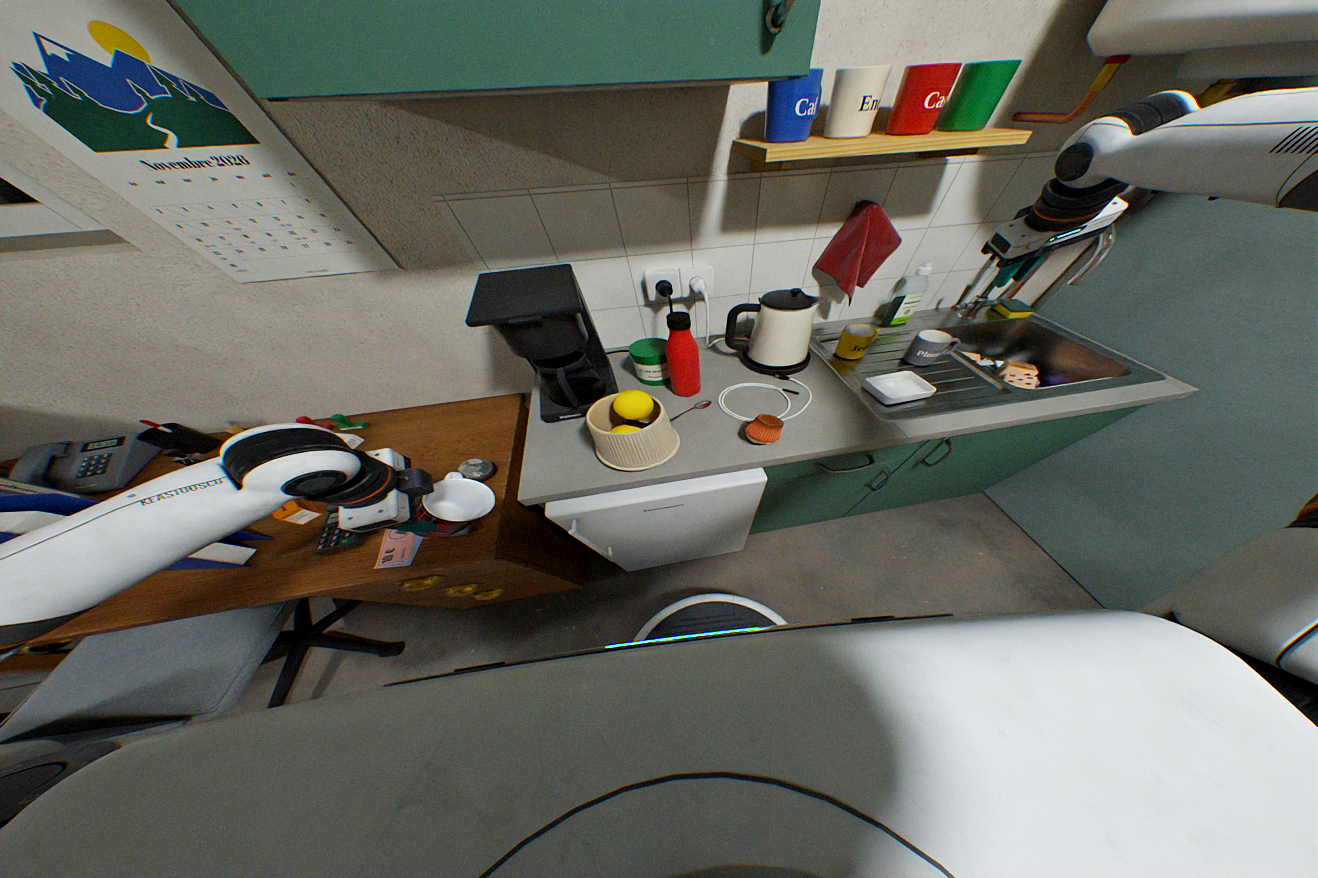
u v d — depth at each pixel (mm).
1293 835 61
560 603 1267
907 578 1289
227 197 577
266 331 789
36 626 226
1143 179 291
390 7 293
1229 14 403
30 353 737
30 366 760
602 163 632
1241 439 814
